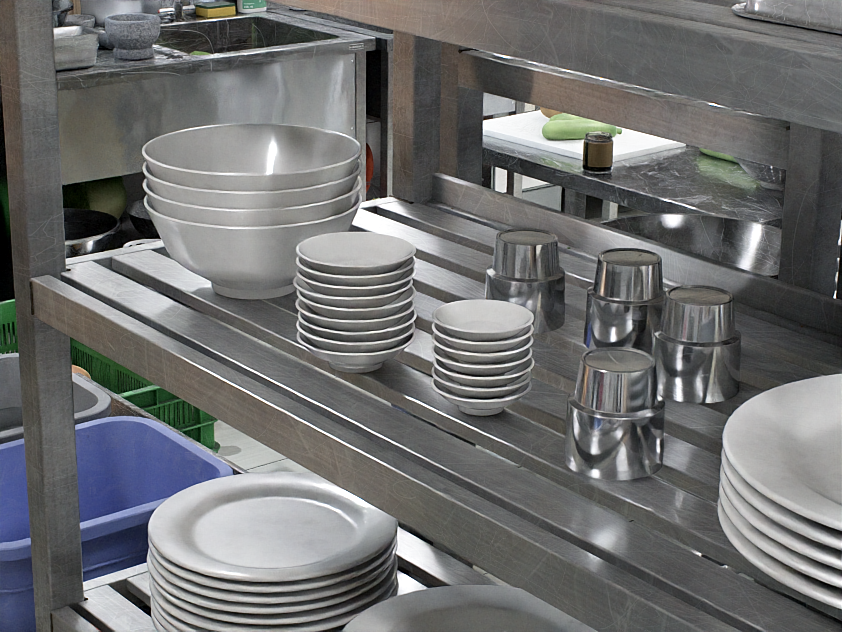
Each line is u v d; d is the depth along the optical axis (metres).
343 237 1.534
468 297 1.702
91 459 2.472
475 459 1.336
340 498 1.871
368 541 1.770
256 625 1.722
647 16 1.040
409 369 1.515
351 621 1.633
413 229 1.920
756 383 1.517
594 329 1.556
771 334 1.610
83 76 4.957
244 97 5.331
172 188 1.615
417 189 2.019
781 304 1.653
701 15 1.047
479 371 1.384
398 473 1.314
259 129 1.776
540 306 1.597
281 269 1.640
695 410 1.434
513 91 1.971
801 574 1.110
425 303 1.683
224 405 1.495
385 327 1.481
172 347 1.560
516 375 1.390
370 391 1.496
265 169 1.772
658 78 1.031
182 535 1.786
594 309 1.552
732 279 1.695
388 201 2.026
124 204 5.661
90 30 5.086
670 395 1.454
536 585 1.210
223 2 5.938
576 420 1.305
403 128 2.006
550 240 1.605
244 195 1.592
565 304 1.690
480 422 1.405
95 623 1.853
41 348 1.770
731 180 3.951
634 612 1.137
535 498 1.271
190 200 1.611
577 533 1.218
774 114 0.968
